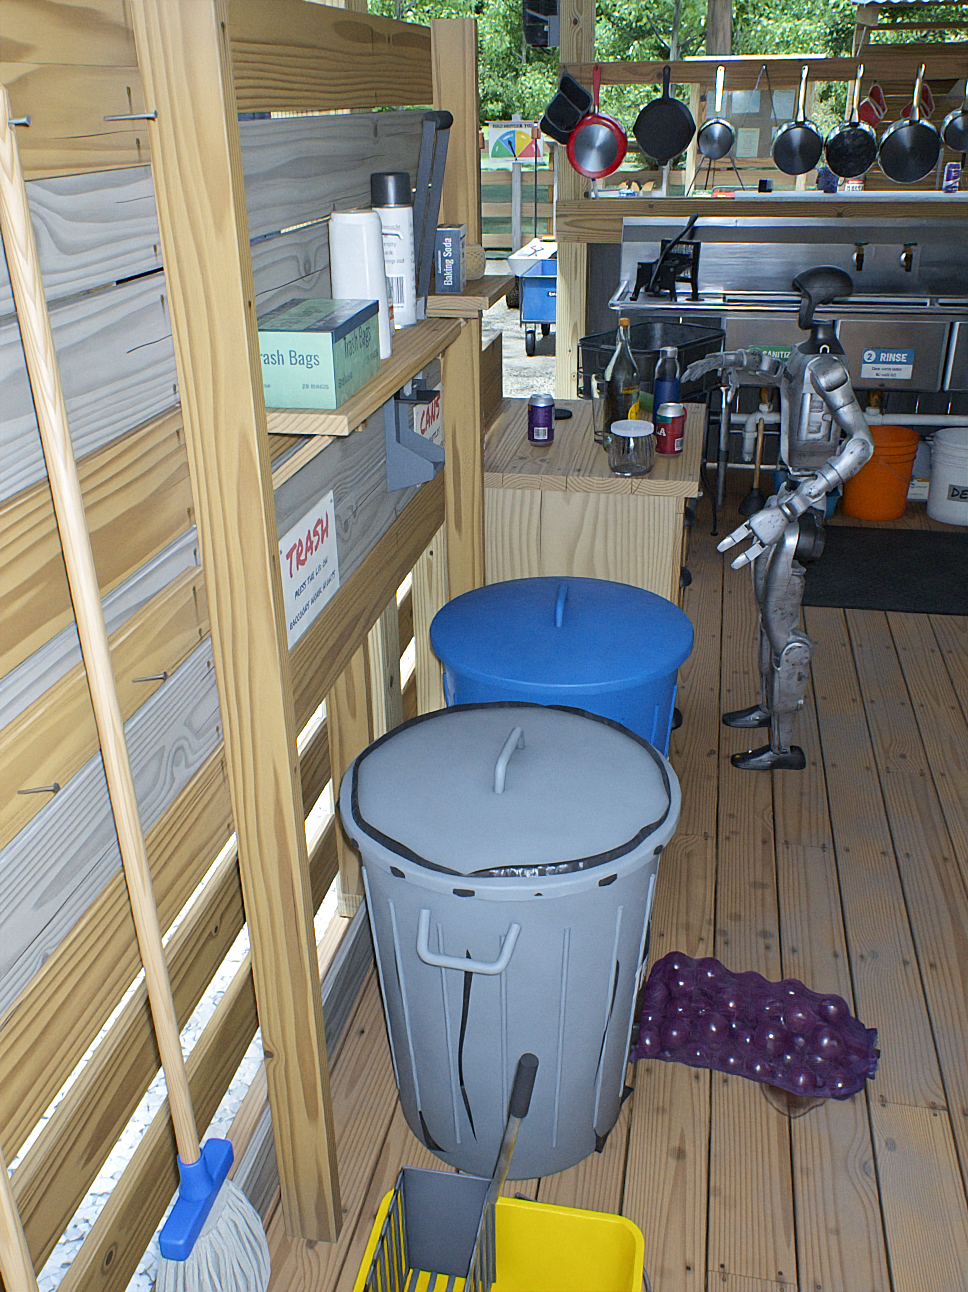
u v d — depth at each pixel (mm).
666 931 2616
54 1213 1457
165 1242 1324
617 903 1774
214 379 1312
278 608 1441
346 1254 1912
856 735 3397
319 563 1846
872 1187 1999
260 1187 1791
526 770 1880
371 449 2101
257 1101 2189
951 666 3793
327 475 1868
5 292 993
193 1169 1355
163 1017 1261
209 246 1248
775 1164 2045
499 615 2460
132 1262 1685
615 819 1778
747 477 5672
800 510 2812
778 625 3042
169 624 1303
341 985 2153
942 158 7205
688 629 2437
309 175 1693
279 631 1450
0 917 1051
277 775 1530
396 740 2015
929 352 4721
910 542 4815
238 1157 2074
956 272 5061
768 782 3172
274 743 1509
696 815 3033
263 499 1367
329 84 1749
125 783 1137
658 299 5186
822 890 2742
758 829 2971
